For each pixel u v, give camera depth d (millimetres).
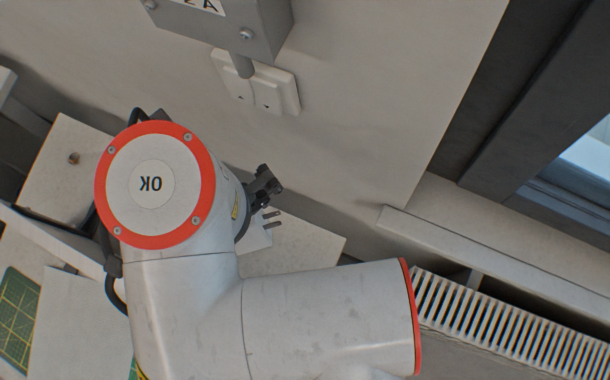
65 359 833
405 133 470
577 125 401
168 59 554
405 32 310
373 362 293
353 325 291
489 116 512
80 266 610
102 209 303
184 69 565
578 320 983
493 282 984
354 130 523
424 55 326
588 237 640
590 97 353
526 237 726
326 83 441
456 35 287
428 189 755
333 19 333
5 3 587
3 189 1526
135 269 308
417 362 295
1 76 878
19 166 1616
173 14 336
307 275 321
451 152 652
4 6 602
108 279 330
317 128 568
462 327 842
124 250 318
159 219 301
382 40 332
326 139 591
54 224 749
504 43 382
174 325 297
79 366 829
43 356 837
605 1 252
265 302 304
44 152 937
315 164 719
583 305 692
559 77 352
